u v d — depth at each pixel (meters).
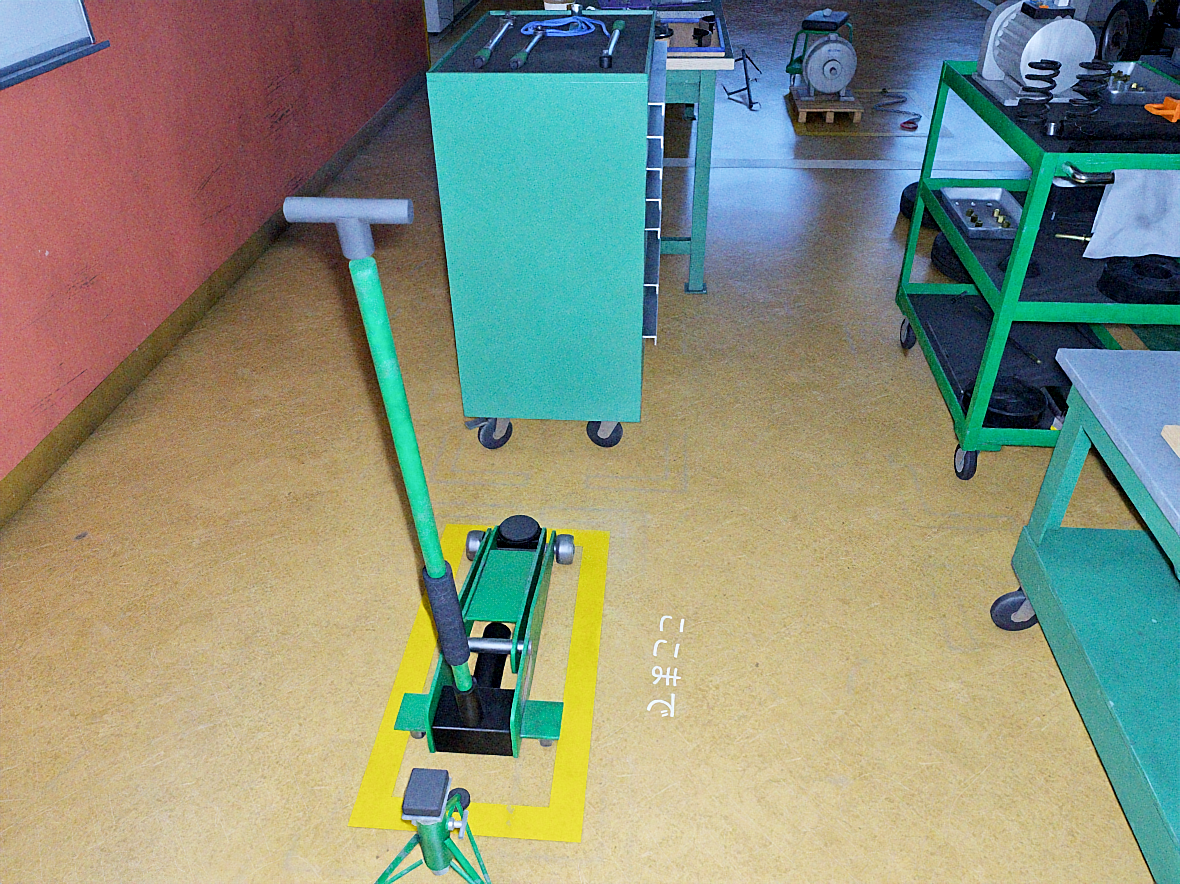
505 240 2.043
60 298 2.378
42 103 2.284
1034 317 1.949
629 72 1.865
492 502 2.247
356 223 0.854
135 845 1.505
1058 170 1.767
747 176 4.252
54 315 2.357
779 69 6.035
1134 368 1.529
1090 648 1.520
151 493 2.299
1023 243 1.855
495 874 1.454
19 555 2.110
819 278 3.304
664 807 1.548
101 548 2.126
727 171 4.316
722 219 3.803
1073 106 2.144
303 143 3.934
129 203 2.670
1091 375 1.512
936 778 1.586
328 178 4.238
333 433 2.513
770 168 4.343
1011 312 1.944
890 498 2.236
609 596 1.970
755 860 1.467
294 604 1.964
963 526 2.145
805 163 4.392
